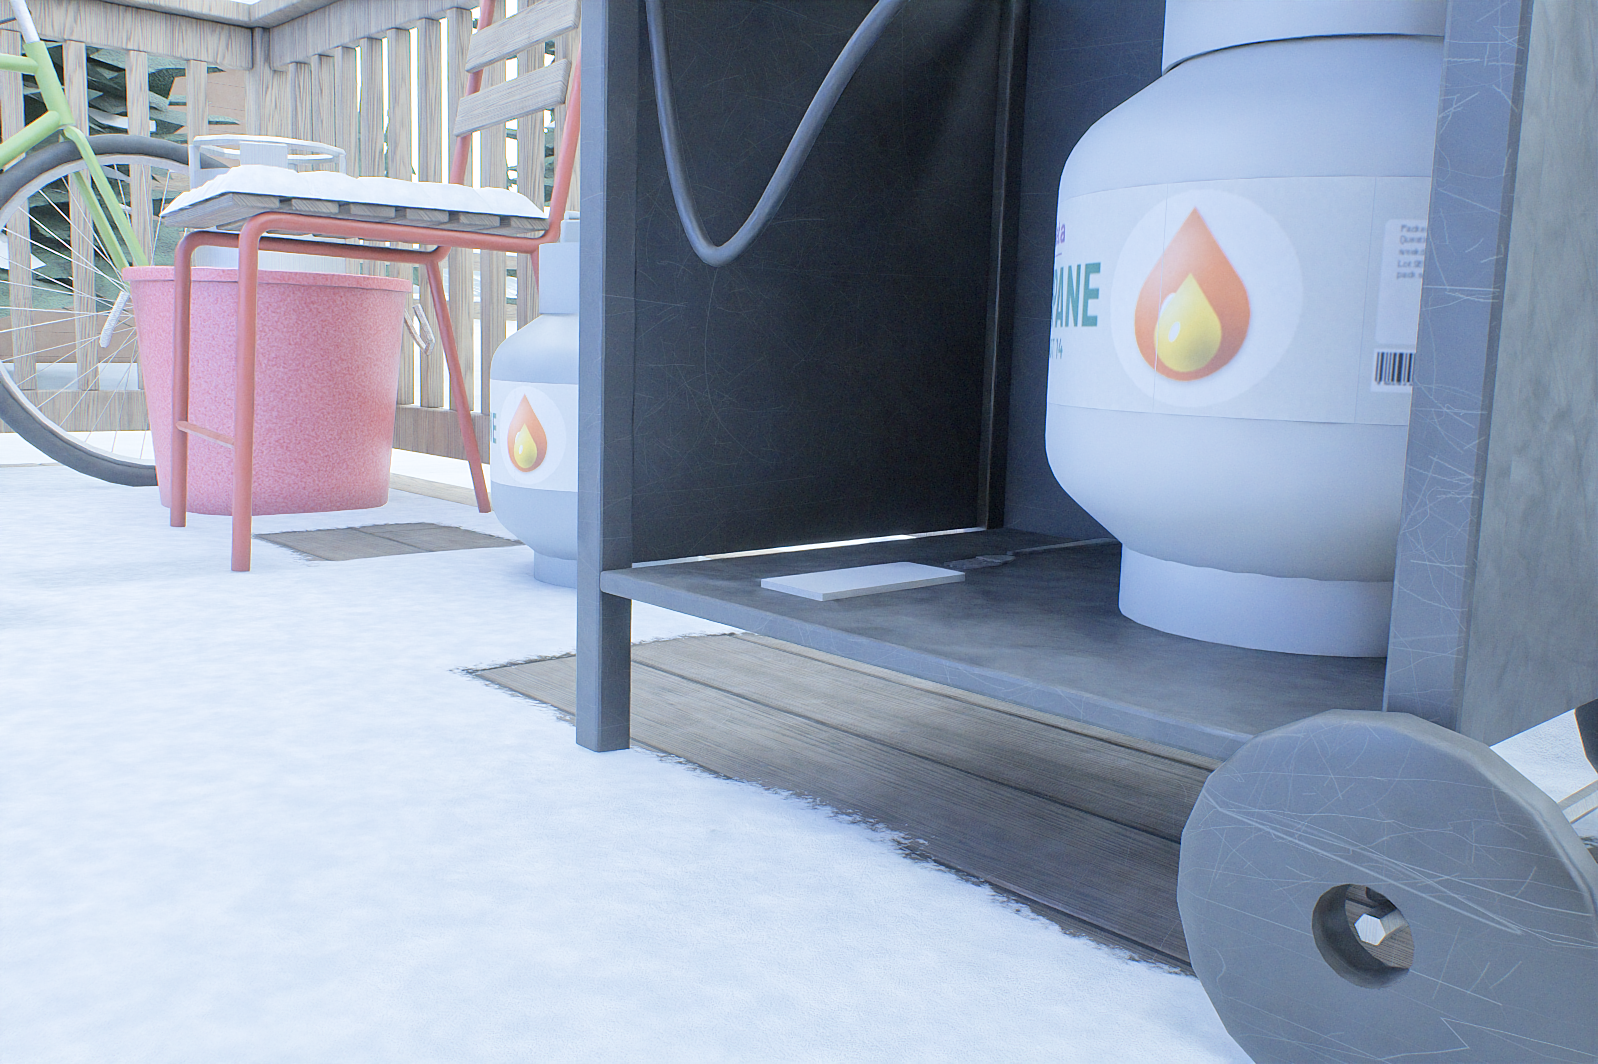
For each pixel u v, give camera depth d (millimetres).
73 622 1307
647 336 951
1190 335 696
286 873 714
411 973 606
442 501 2343
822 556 1025
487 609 1428
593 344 916
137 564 1643
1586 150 558
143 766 883
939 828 836
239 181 1550
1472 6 483
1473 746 483
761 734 1027
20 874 703
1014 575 965
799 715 1090
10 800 813
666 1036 558
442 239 1689
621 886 710
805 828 814
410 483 2685
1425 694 513
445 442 2472
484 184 2303
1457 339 495
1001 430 1210
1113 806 886
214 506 2113
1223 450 691
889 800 885
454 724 1001
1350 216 653
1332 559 709
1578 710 892
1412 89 655
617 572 926
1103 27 1112
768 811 842
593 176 902
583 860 744
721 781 903
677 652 1290
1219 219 681
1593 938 449
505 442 1545
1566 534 598
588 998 588
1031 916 702
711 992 597
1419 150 645
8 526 1906
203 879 703
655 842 774
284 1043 543
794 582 880
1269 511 690
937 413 1168
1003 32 1161
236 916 660
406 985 595
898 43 1082
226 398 2071
